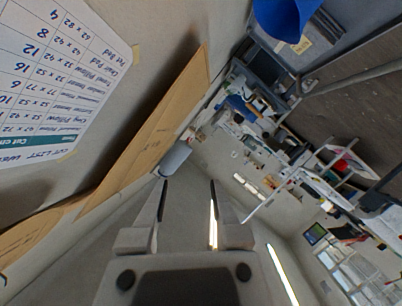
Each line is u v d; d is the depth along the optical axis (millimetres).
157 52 387
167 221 2085
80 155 419
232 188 4773
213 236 2479
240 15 689
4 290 627
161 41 371
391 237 1201
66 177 436
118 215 1629
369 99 1581
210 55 725
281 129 4023
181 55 498
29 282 835
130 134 594
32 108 232
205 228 2570
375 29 412
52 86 234
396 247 1241
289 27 387
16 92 202
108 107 377
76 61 238
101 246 1303
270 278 2716
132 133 603
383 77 1302
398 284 2639
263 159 4563
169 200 2503
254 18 682
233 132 2873
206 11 442
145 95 484
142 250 72
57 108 266
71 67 238
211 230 2536
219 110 4379
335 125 2417
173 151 1009
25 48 180
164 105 476
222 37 692
